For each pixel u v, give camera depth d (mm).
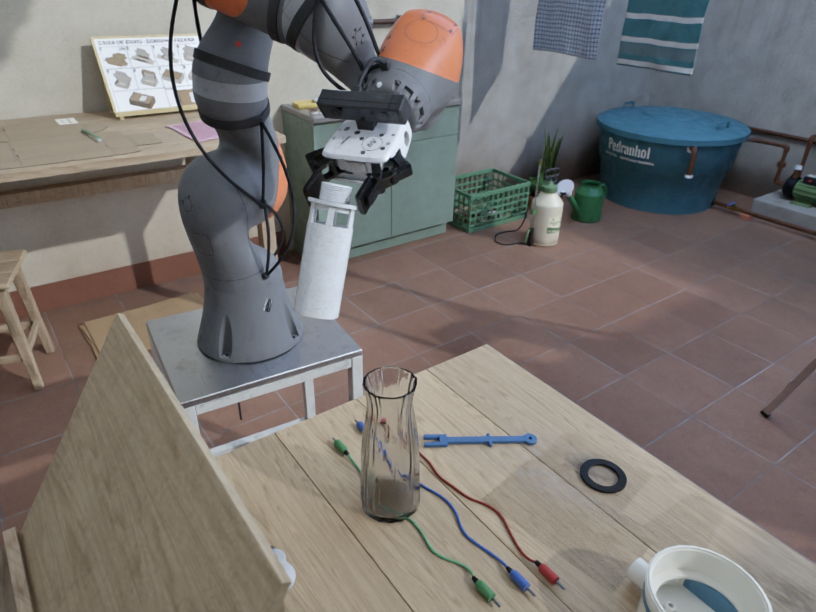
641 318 2888
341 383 2388
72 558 646
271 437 947
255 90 1126
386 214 3339
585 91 4386
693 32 2926
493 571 749
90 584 605
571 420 1000
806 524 1847
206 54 1076
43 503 734
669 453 2095
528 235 3623
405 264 3336
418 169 3343
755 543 798
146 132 2308
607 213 4096
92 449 677
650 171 3965
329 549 771
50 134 2240
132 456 609
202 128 2379
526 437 951
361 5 878
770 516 1869
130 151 2085
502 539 791
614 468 901
